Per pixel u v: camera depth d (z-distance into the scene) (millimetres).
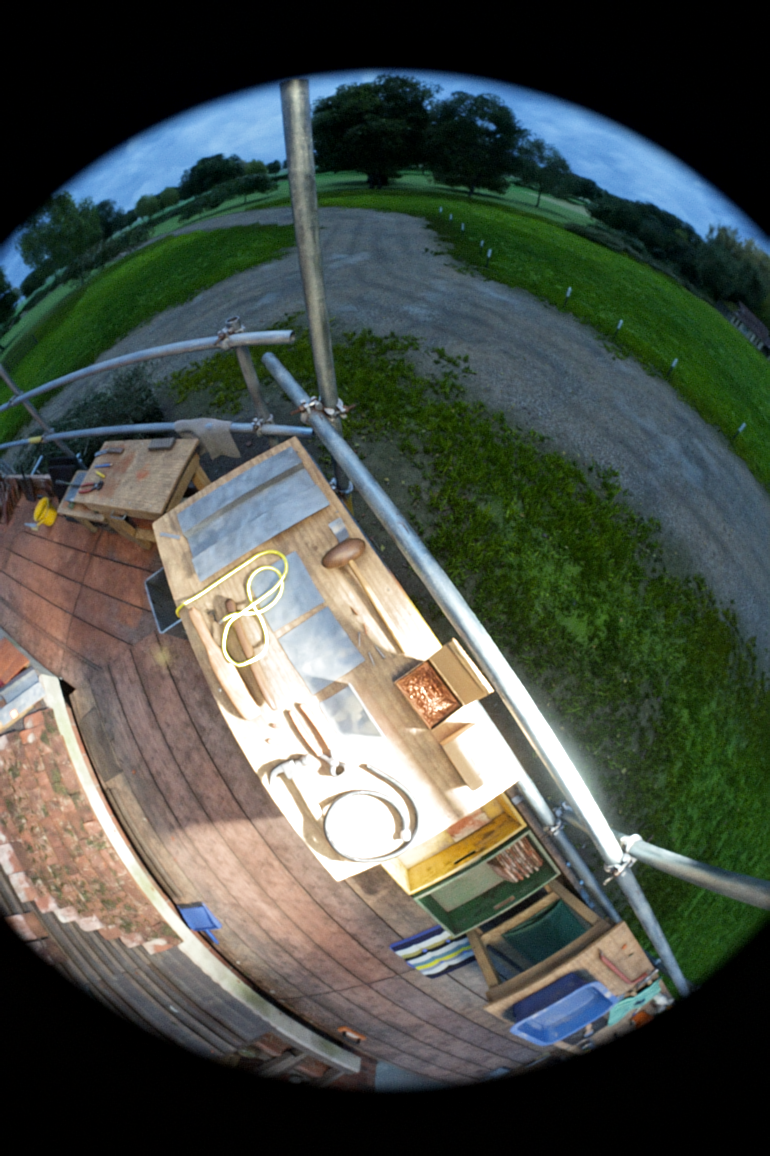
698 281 16875
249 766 1519
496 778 821
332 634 944
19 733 911
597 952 488
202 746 1537
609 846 526
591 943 541
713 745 3562
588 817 563
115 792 1359
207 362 6048
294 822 773
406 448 5127
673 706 3819
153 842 1291
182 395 5626
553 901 1059
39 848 604
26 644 1623
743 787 3116
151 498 1206
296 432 1323
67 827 835
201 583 987
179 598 971
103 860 858
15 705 992
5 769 716
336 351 6007
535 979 497
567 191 20009
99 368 913
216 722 1585
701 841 2880
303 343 6161
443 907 1238
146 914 792
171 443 1273
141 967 495
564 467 5100
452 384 5683
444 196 18011
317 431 881
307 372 5782
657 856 412
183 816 1384
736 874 175
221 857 1317
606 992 291
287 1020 639
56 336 9344
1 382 9092
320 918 1211
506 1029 657
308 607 967
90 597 1779
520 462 5064
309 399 913
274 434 1340
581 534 4752
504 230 11439
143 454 1289
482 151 12026
